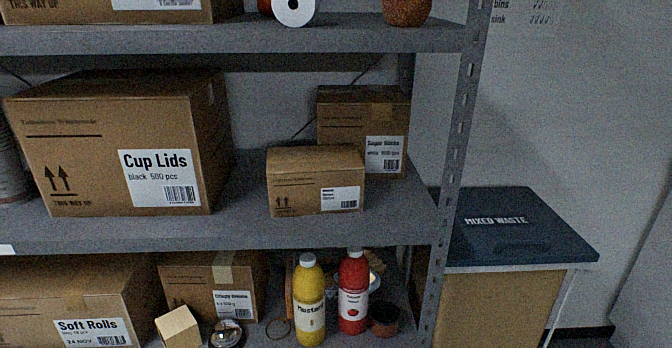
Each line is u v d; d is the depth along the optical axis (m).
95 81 0.768
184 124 0.689
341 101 0.854
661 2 0.996
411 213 0.799
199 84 0.745
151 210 0.774
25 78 1.007
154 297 1.033
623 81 1.097
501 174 1.227
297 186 0.751
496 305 1.020
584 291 1.508
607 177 1.254
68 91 0.696
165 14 0.618
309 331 0.927
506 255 0.892
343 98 0.877
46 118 0.675
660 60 1.072
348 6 0.965
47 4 0.607
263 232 0.735
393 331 0.969
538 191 1.266
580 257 0.895
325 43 0.565
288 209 0.774
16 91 1.022
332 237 0.737
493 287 0.987
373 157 0.909
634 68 1.080
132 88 0.715
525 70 1.068
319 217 0.784
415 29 0.564
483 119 1.133
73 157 0.713
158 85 0.737
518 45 1.033
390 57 1.032
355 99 0.870
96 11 0.614
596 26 1.019
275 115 1.094
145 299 0.978
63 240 0.708
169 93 0.682
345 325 0.977
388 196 0.864
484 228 0.992
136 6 0.611
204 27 0.577
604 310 1.569
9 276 0.901
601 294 1.522
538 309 1.035
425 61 1.042
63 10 0.612
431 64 1.047
